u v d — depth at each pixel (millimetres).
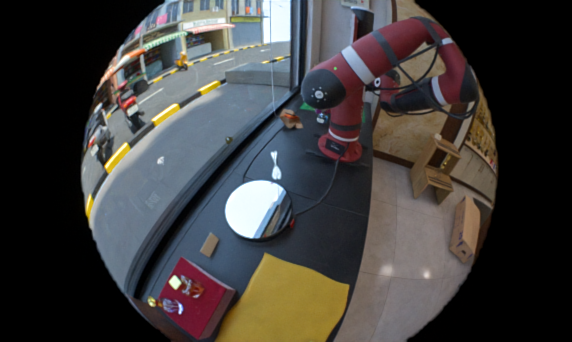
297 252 447
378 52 255
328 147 704
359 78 321
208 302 265
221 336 239
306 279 388
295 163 706
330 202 570
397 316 548
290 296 353
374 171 1439
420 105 369
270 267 412
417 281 698
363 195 588
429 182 1012
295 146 787
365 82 331
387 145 1429
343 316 300
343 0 808
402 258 854
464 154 1025
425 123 1097
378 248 935
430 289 606
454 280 528
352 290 355
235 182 630
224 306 300
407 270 781
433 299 519
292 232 492
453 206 1084
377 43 244
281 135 851
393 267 821
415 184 1244
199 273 316
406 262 826
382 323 543
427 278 686
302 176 655
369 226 1058
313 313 315
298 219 525
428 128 1108
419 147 1270
